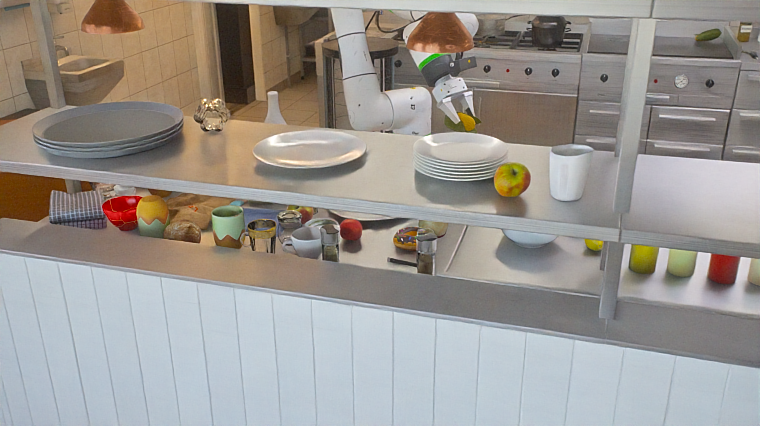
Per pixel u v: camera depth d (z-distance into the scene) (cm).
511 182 148.4
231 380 187.5
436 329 164.0
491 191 155.1
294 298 171.7
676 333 149.5
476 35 494.7
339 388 178.3
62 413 210.8
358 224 199.7
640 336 148.5
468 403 169.0
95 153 173.8
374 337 169.4
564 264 188.8
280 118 239.2
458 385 167.8
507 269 186.5
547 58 421.1
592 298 162.0
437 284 168.1
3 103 393.1
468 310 157.8
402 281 169.5
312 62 769.2
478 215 145.1
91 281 188.1
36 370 206.9
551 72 422.8
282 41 691.5
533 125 437.3
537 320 154.0
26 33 403.4
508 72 431.7
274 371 182.1
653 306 158.9
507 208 146.9
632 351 151.9
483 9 129.6
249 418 190.7
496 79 435.3
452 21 151.7
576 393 159.7
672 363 150.4
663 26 459.1
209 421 195.3
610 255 148.9
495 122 443.3
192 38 564.3
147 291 184.0
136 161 173.6
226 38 641.7
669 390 153.1
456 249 197.8
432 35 150.7
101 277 186.6
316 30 770.4
